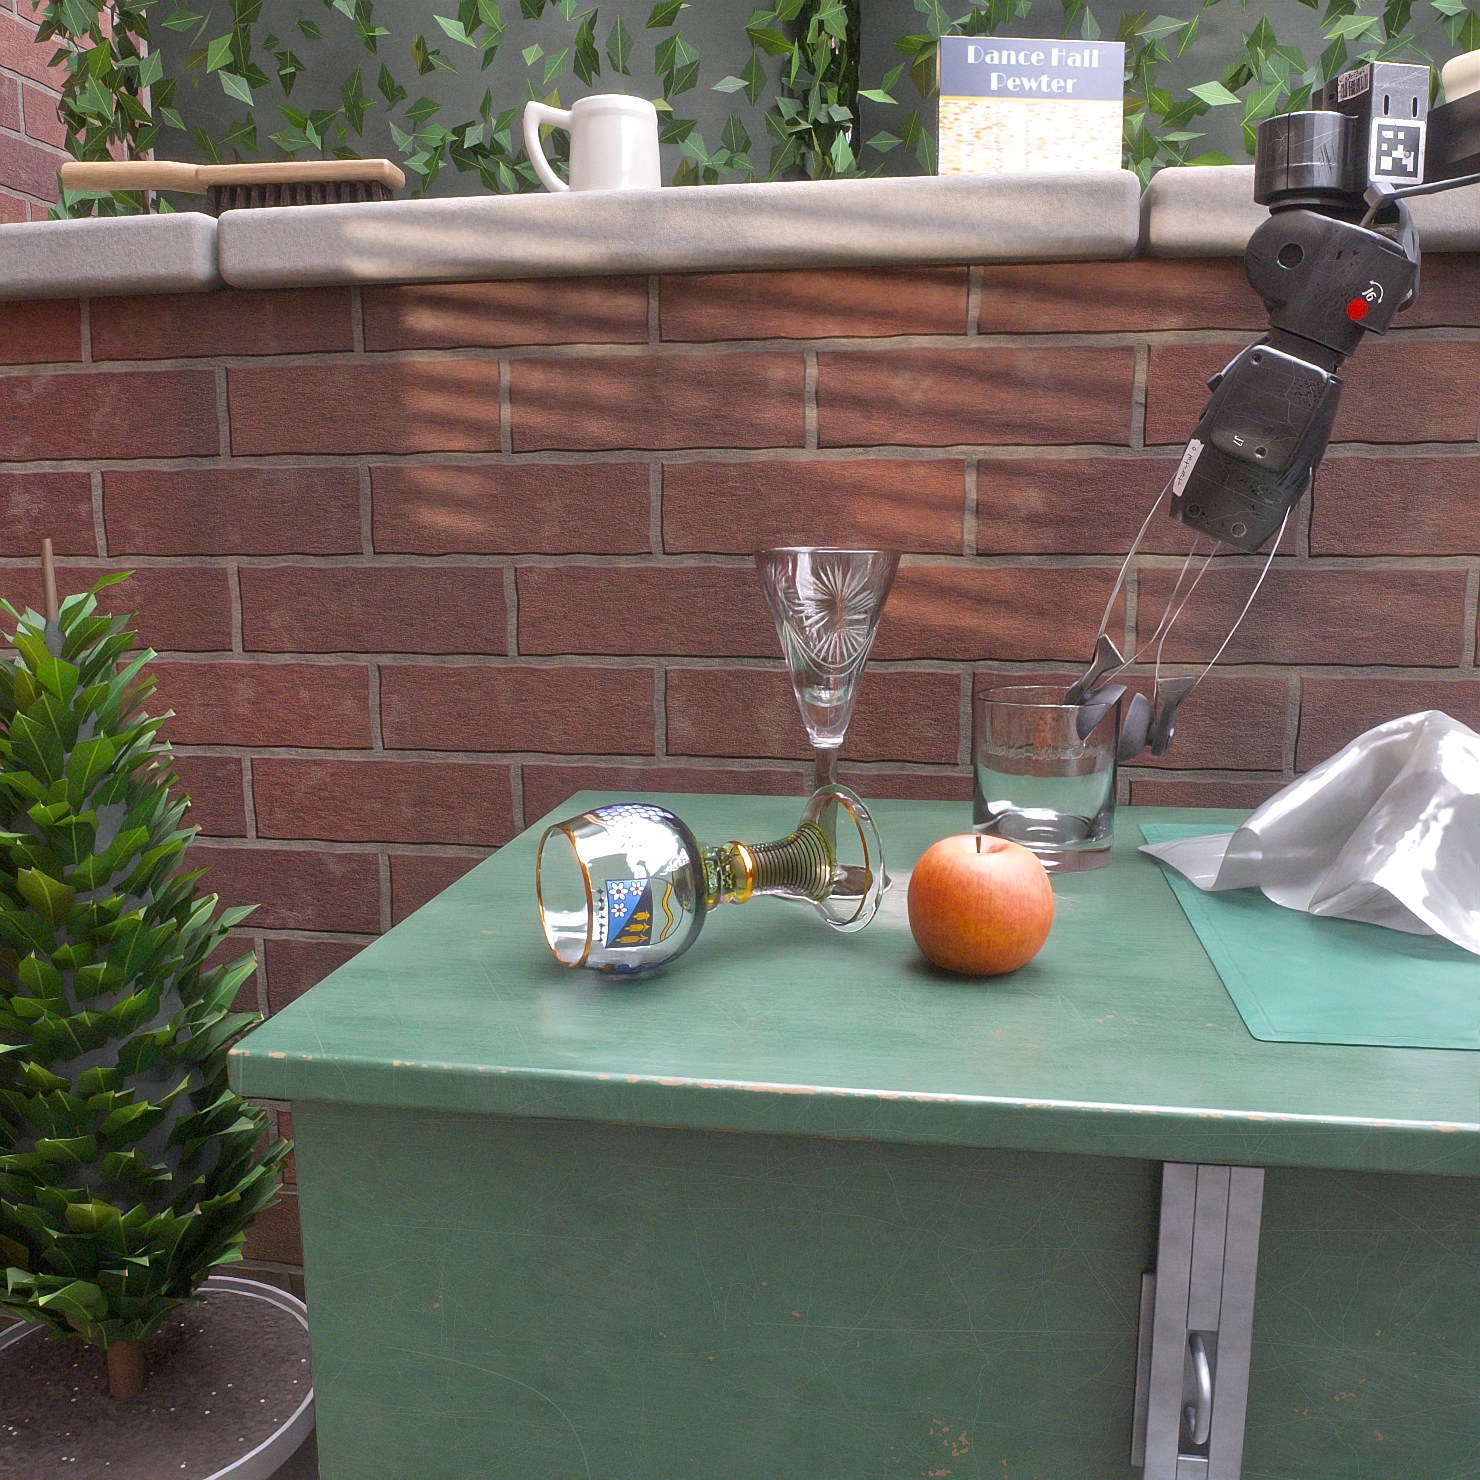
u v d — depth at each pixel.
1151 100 1.202
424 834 1.037
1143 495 0.910
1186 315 0.886
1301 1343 0.475
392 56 1.289
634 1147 0.503
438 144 1.261
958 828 0.849
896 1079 0.474
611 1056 0.495
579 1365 0.523
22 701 0.770
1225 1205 0.456
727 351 0.938
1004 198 0.868
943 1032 0.517
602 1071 0.482
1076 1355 0.489
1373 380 0.874
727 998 0.554
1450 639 0.893
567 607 0.988
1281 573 0.904
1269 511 0.685
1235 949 0.609
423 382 0.977
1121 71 0.986
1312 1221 0.466
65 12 1.258
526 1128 0.509
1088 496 0.916
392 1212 0.525
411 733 1.025
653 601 0.977
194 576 1.032
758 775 0.986
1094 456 0.911
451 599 1.001
